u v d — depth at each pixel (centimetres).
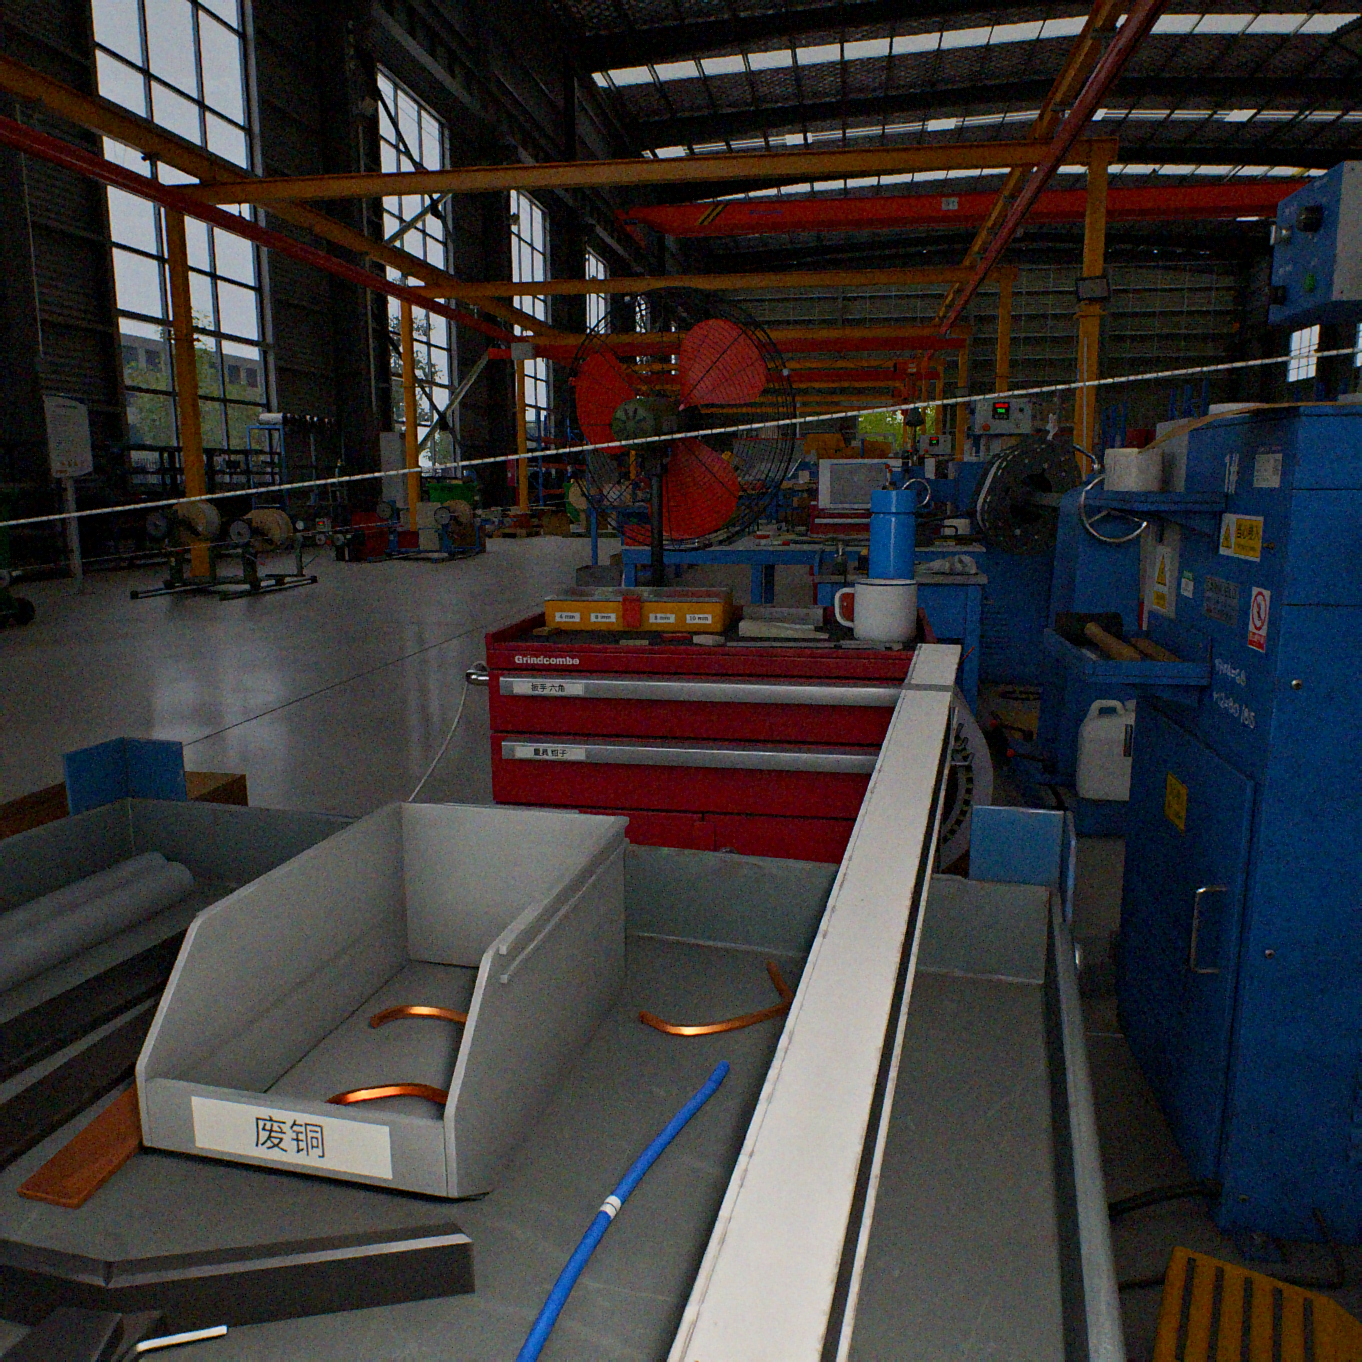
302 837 54.7
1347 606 132.5
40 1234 30.1
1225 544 154.4
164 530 998.5
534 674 151.5
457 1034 40.4
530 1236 30.1
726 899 48.5
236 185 1095.1
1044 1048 39.9
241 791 263.1
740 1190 23.1
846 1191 22.9
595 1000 40.5
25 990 44.8
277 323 1903.1
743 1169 23.7
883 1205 31.3
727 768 149.2
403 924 46.0
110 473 1268.5
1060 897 43.6
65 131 1375.8
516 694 149.3
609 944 42.0
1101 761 316.5
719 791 150.0
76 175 1396.3
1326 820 137.3
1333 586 132.3
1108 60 702.2
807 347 1944.8
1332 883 138.6
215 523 1061.4
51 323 1364.1
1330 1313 118.2
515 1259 29.2
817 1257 21.3
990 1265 28.9
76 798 54.8
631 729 150.5
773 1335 19.6
